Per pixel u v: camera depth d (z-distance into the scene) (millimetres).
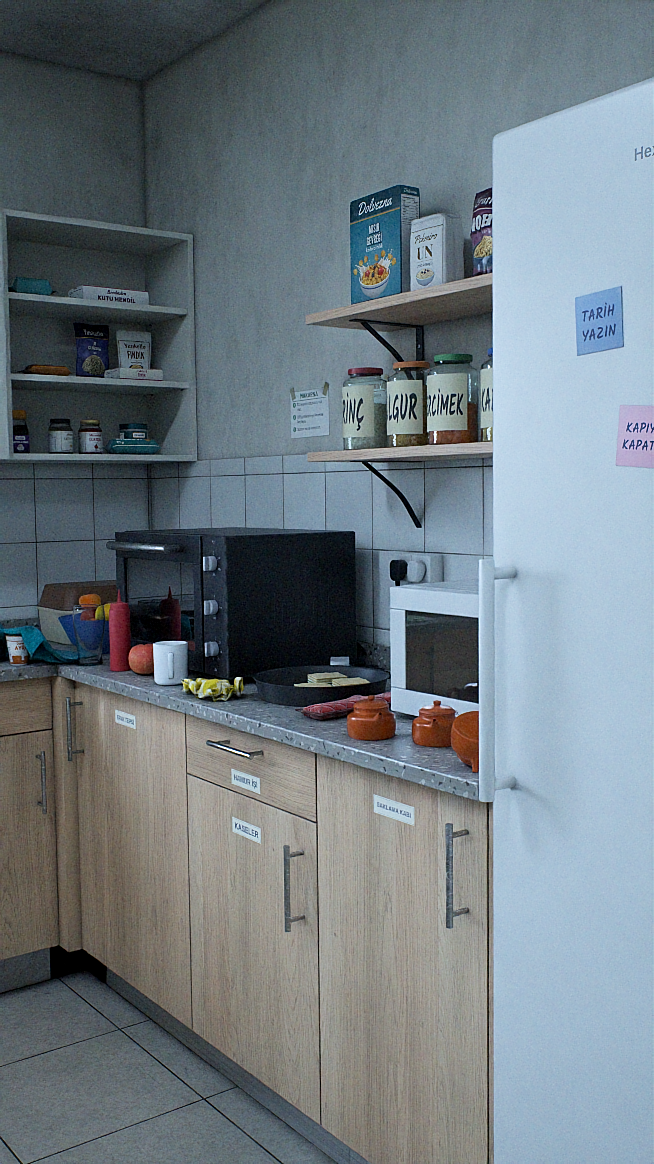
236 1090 2589
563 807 1567
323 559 2784
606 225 1455
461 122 2583
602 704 1502
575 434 1515
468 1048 1860
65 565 3690
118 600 2908
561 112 1507
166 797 2660
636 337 1427
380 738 2058
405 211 2565
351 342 2950
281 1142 2379
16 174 3538
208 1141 2386
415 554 2728
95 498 3740
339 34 2922
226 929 2469
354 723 2066
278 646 2719
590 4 2272
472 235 2398
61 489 3669
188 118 3549
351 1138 2137
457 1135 1893
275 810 2287
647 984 1467
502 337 1613
